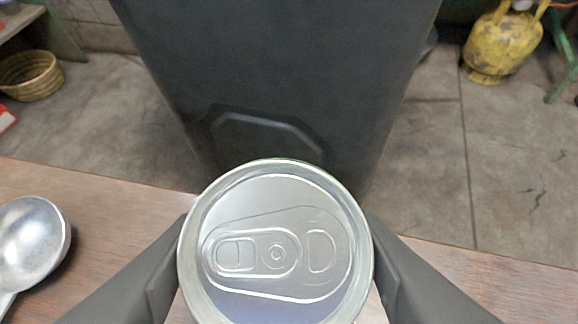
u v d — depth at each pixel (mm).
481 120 1397
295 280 86
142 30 545
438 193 1195
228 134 713
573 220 1107
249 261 86
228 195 87
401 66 469
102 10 1602
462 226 1114
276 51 495
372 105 526
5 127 1500
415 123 1408
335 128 592
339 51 462
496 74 1452
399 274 73
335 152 658
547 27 1712
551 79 1526
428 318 60
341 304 87
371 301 218
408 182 1230
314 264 86
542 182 1200
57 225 249
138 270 74
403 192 1205
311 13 429
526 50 1349
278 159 90
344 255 86
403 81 502
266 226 87
